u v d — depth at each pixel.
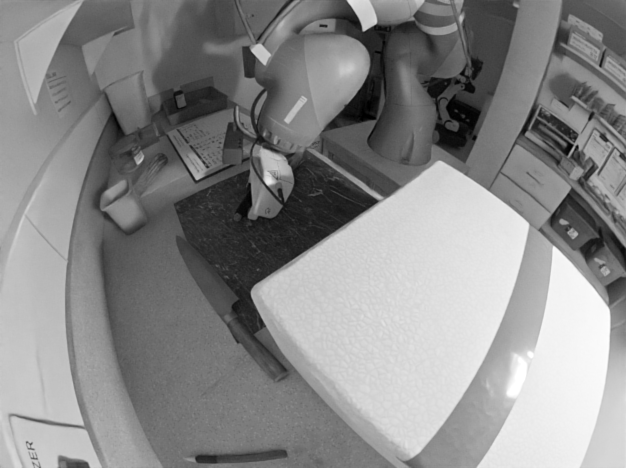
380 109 2.197
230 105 0.878
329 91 0.263
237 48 0.971
